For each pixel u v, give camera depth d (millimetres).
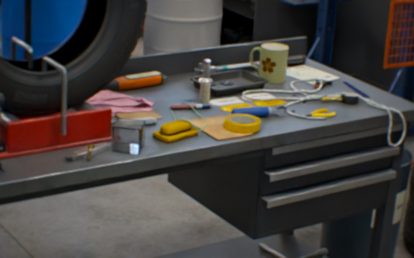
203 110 3198
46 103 2812
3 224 4301
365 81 6012
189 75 3545
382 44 6116
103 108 2856
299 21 6273
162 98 3286
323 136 3150
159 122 3067
